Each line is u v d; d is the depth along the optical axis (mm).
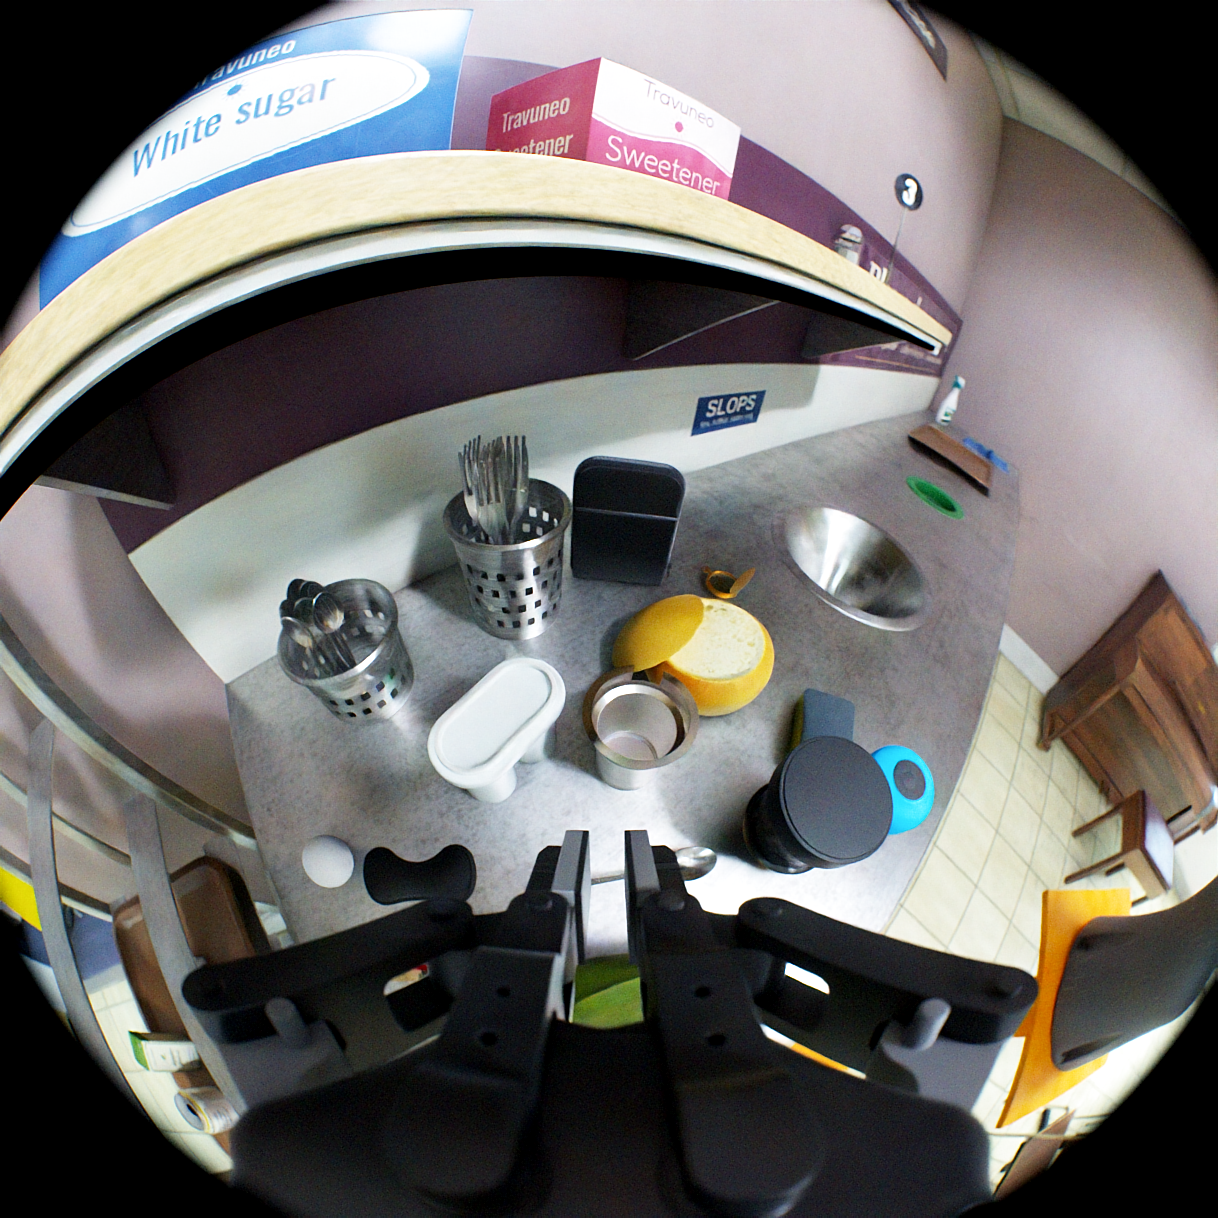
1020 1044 489
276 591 330
